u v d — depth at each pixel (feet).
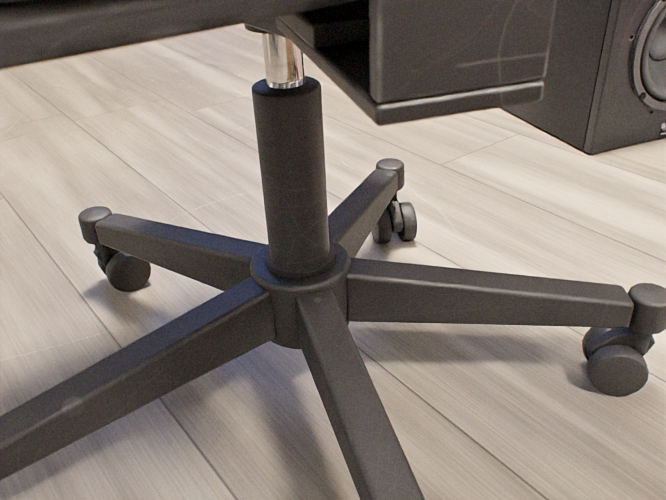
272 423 1.940
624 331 1.945
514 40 0.680
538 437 1.862
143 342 1.646
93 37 0.533
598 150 3.437
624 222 2.853
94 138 3.905
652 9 3.108
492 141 3.654
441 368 2.113
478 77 0.690
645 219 2.868
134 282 2.520
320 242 1.720
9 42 0.499
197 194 3.232
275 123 1.516
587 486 1.722
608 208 2.962
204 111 4.238
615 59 3.181
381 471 1.325
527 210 2.974
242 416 1.968
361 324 2.318
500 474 1.760
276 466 1.807
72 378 1.585
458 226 2.875
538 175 3.272
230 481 1.771
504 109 4.068
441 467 1.785
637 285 1.895
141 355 1.609
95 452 1.875
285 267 1.733
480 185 3.203
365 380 1.498
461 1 0.641
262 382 2.088
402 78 0.664
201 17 0.581
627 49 3.178
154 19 0.557
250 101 4.372
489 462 1.794
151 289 2.551
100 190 3.308
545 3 0.670
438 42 0.656
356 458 1.356
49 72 5.081
